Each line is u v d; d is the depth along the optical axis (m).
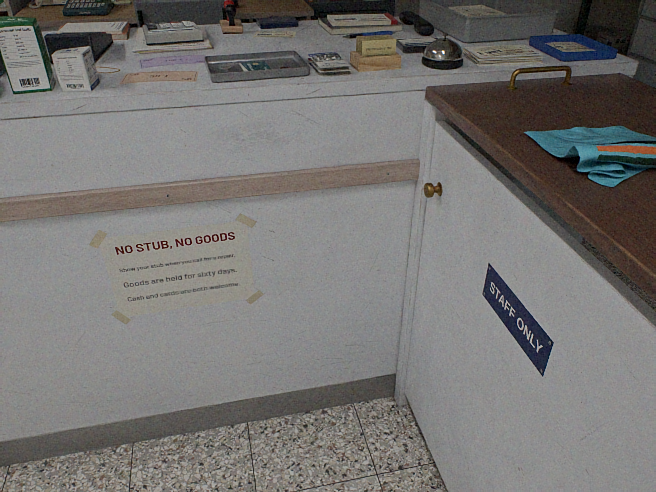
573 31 3.383
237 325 1.309
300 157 1.108
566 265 0.721
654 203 0.685
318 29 1.398
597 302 0.669
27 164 0.994
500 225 0.879
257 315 1.306
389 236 1.266
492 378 0.973
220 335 1.314
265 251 1.212
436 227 1.143
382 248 1.281
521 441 0.897
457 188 1.020
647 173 0.756
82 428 1.375
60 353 1.238
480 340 1.002
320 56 1.111
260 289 1.266
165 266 1.175
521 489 0.917
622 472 0.662
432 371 1.271
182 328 1.277
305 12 2.430
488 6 1.529
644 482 0.627
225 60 1.125
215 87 1.000
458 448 1.170
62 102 0.948
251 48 1.235
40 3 2.417
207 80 1.035
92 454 1.414
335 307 1.347
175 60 1.137
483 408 1.024
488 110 0.963
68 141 0.988
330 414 1.524
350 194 1.181
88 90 0.975
